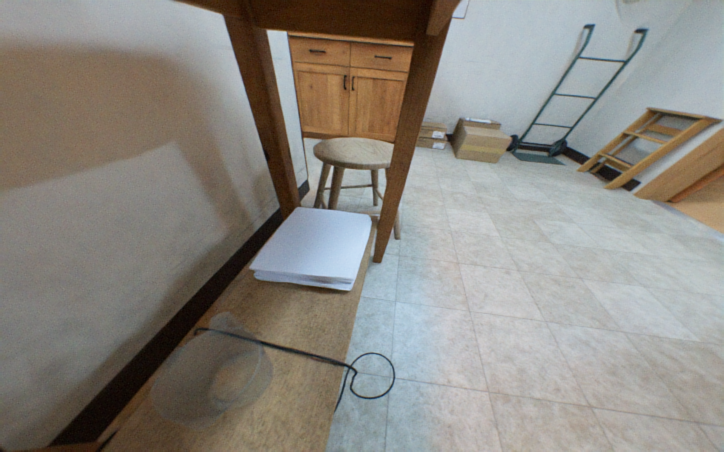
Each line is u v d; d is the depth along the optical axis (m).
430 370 0.546
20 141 0.260
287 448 0.257
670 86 1.498
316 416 0.283
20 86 0.252
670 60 1.530
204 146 0.510
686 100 1.396
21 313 0.288
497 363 0.572
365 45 1.476
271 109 0.434
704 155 1.263
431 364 0.558
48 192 0.290
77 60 0.291
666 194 1.469
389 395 0.498
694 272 0.929
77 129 0.304
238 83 0.572
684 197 1.446
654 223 1.252
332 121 1.899
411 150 0.465
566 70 1.685
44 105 0.272
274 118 0.449
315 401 0.295
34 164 0.274
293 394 0.299
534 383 0.541
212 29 0.470
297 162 1.023
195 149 0.489
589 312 0.723
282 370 0.321
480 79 1.936
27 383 0.307
